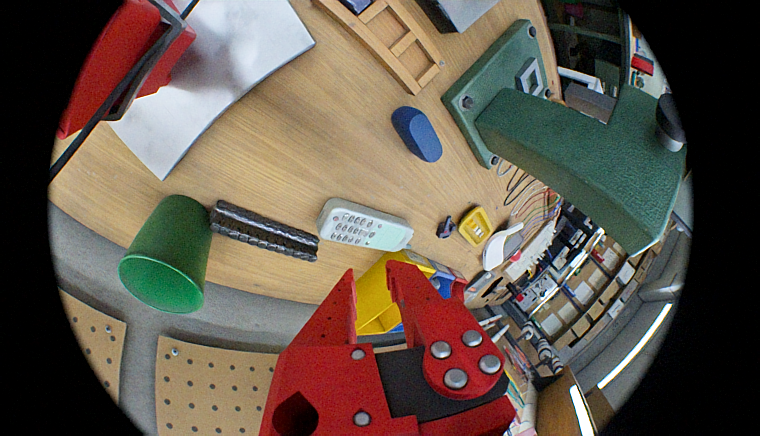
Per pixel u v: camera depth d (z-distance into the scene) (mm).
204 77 99
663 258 992
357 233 238
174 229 118
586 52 834
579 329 1790
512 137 163
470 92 180
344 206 215
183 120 109
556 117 131
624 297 1379
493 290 944
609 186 85
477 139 223
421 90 185
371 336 372
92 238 98
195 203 157
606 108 102
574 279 2328
